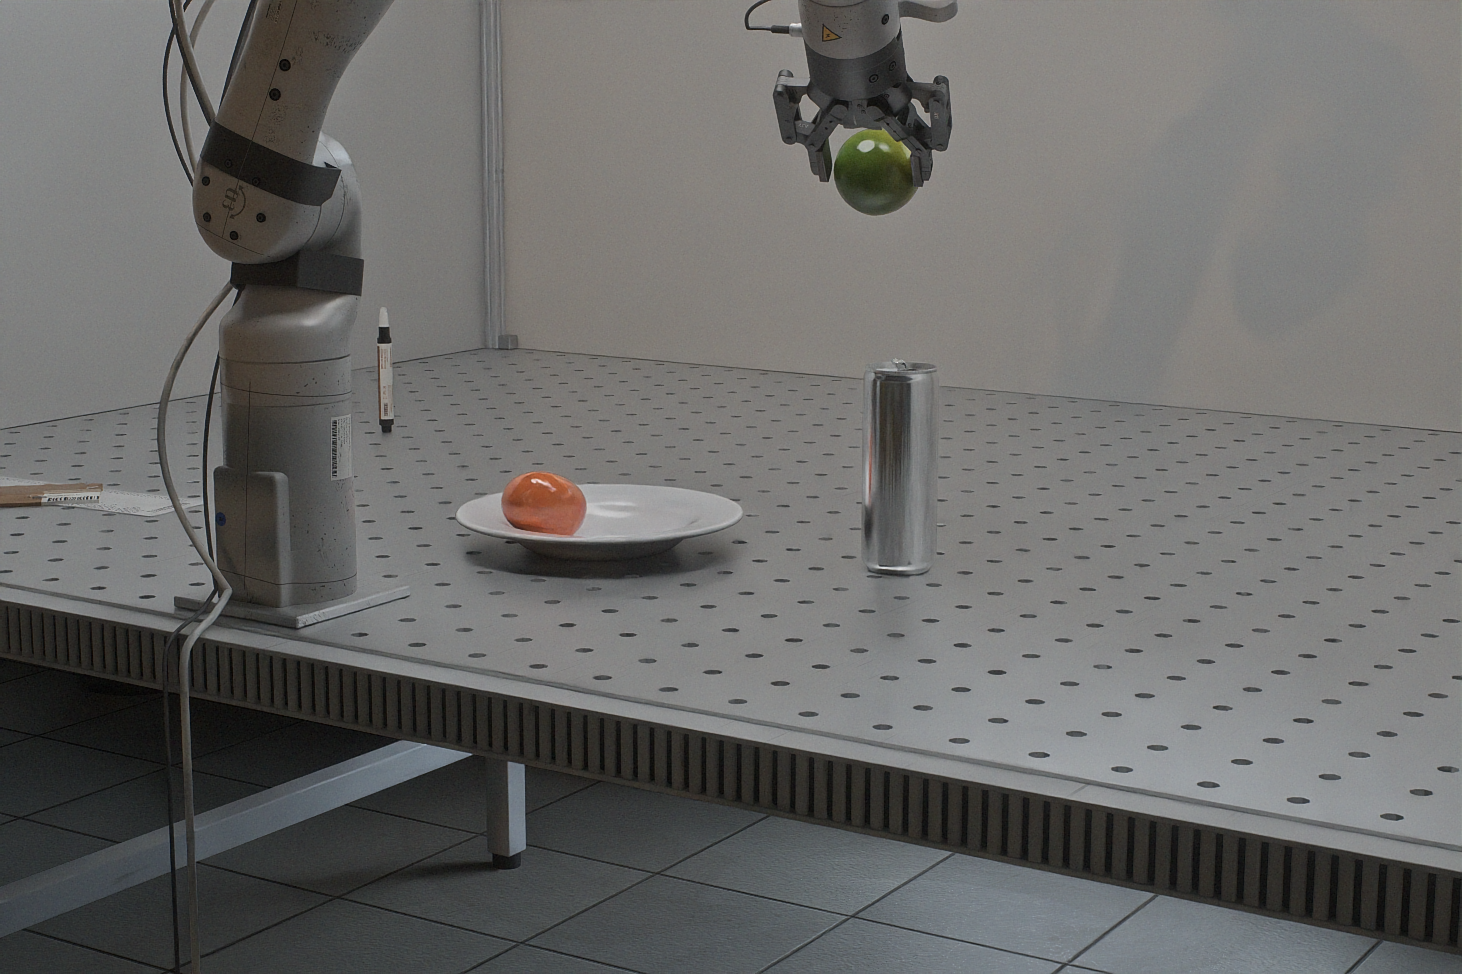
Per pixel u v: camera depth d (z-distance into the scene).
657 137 2.987
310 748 3.798
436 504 2.105
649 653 1.599
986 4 2.718
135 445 2.405
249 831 2.806
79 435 2.464
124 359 2.633
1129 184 2.657
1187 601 1.749
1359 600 1.753
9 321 2.494
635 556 1.879
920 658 1.587
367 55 2.913
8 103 2.464
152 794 3.565
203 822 2.756
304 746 3.809
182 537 1.964
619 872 3.238
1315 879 1.235
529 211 3.113
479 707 1.525
